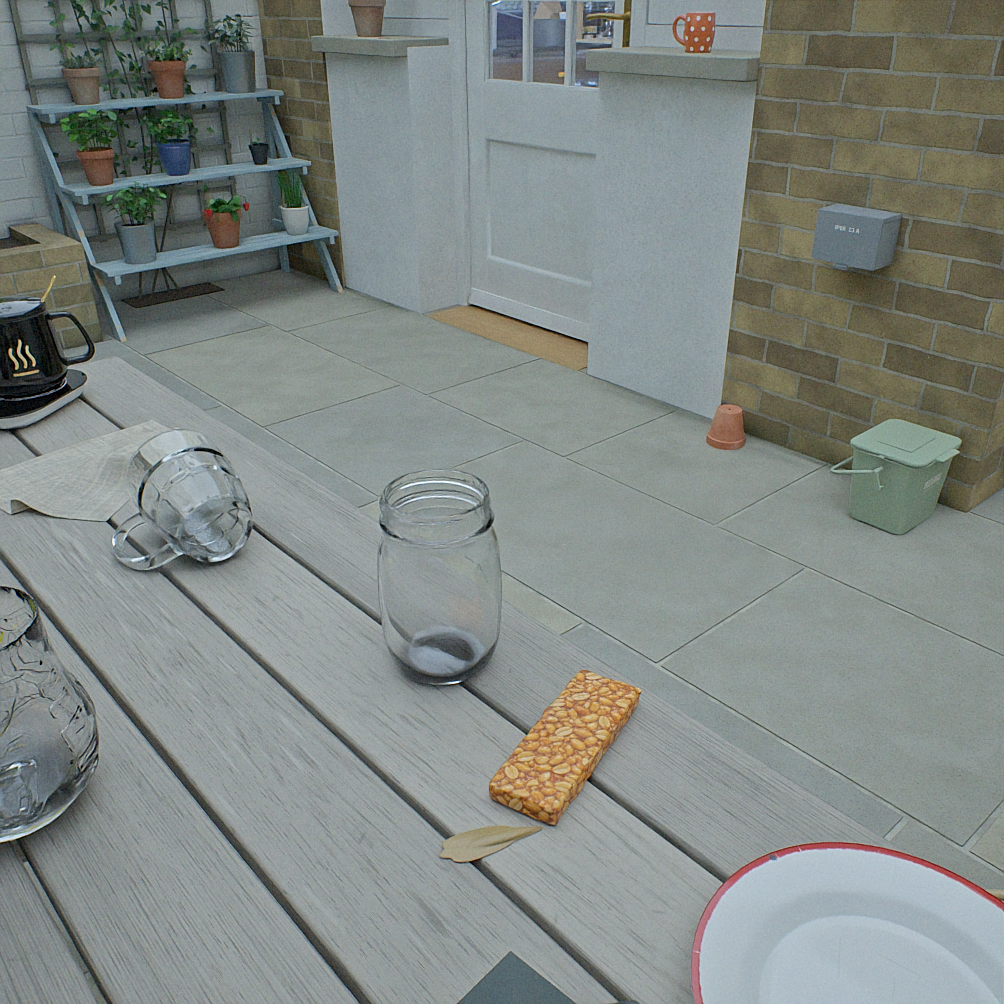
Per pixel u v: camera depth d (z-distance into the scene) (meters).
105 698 0.613
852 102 2.218
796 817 0.521
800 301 2.492
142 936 0.458
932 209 2.160
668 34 2.761
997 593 2.030
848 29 2.170
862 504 2.279
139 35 3.663
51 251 3.308
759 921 0.446
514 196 3.528
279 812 0.526
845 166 2.281
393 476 2.538
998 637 1.893
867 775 1.563
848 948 0.445
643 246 2.842
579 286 3.410
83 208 3.778
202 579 0.736
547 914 0.467
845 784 1.547
